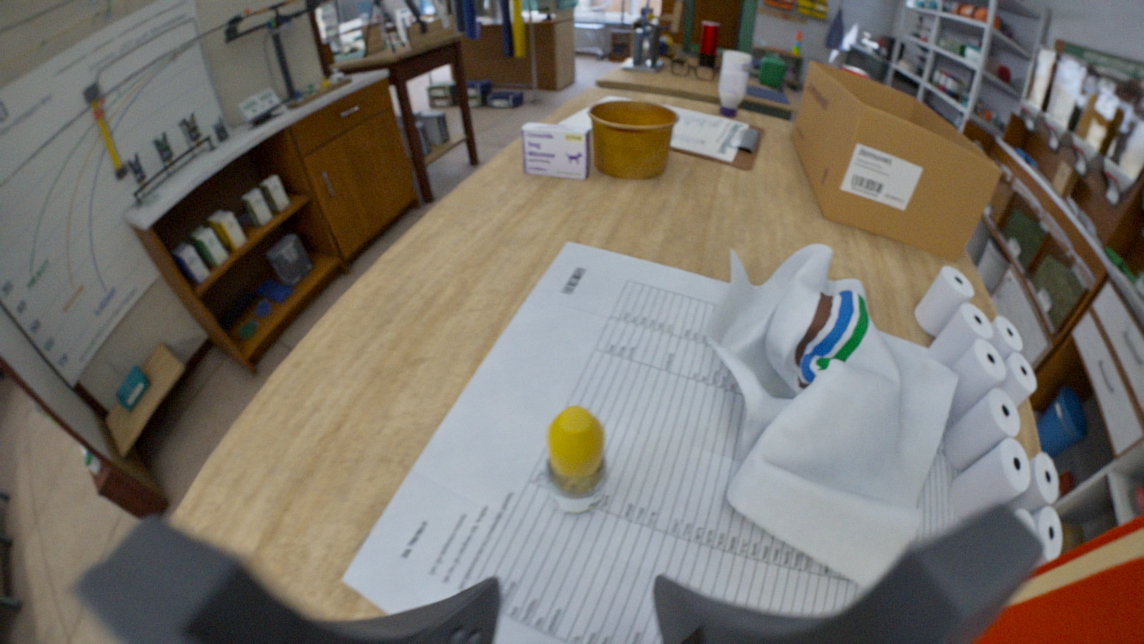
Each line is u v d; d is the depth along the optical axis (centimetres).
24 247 38.7
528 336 29.6
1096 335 46.5
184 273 105.1
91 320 76.8
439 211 42.6
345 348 29.3
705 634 6.6
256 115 109.9
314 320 152.1
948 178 29.8
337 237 157.5
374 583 17.7
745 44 70.0
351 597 17.0
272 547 18.3
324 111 127.7
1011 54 103.2
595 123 43.1
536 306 31.7
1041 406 85.4
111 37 44.1
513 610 17.1
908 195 33.8
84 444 55.4
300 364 28.2
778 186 46.0
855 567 14.4
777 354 24.9
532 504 21.1
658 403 25.4
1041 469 12.2
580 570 18.5
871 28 321.5
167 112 87.3
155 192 88.5
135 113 72.6
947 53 150.8
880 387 18.8
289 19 116.1
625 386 26.4
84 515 72.4
